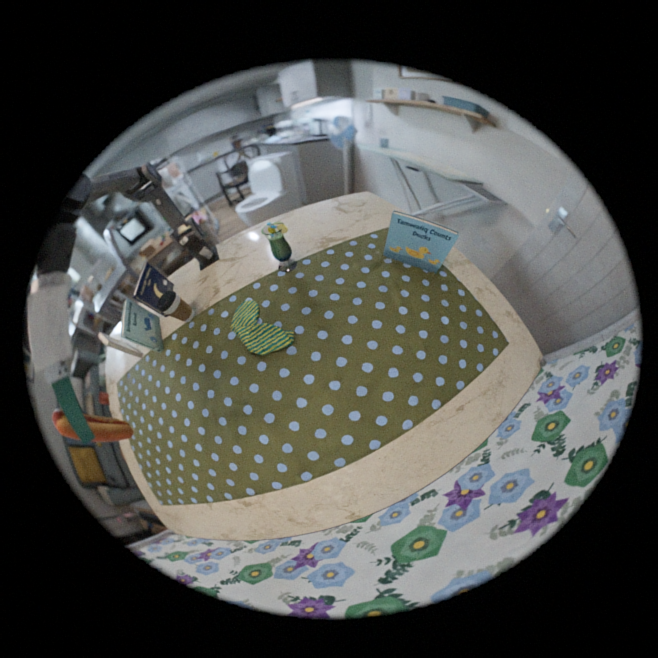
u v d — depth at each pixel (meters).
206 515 0.230
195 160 1.395
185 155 1.158
